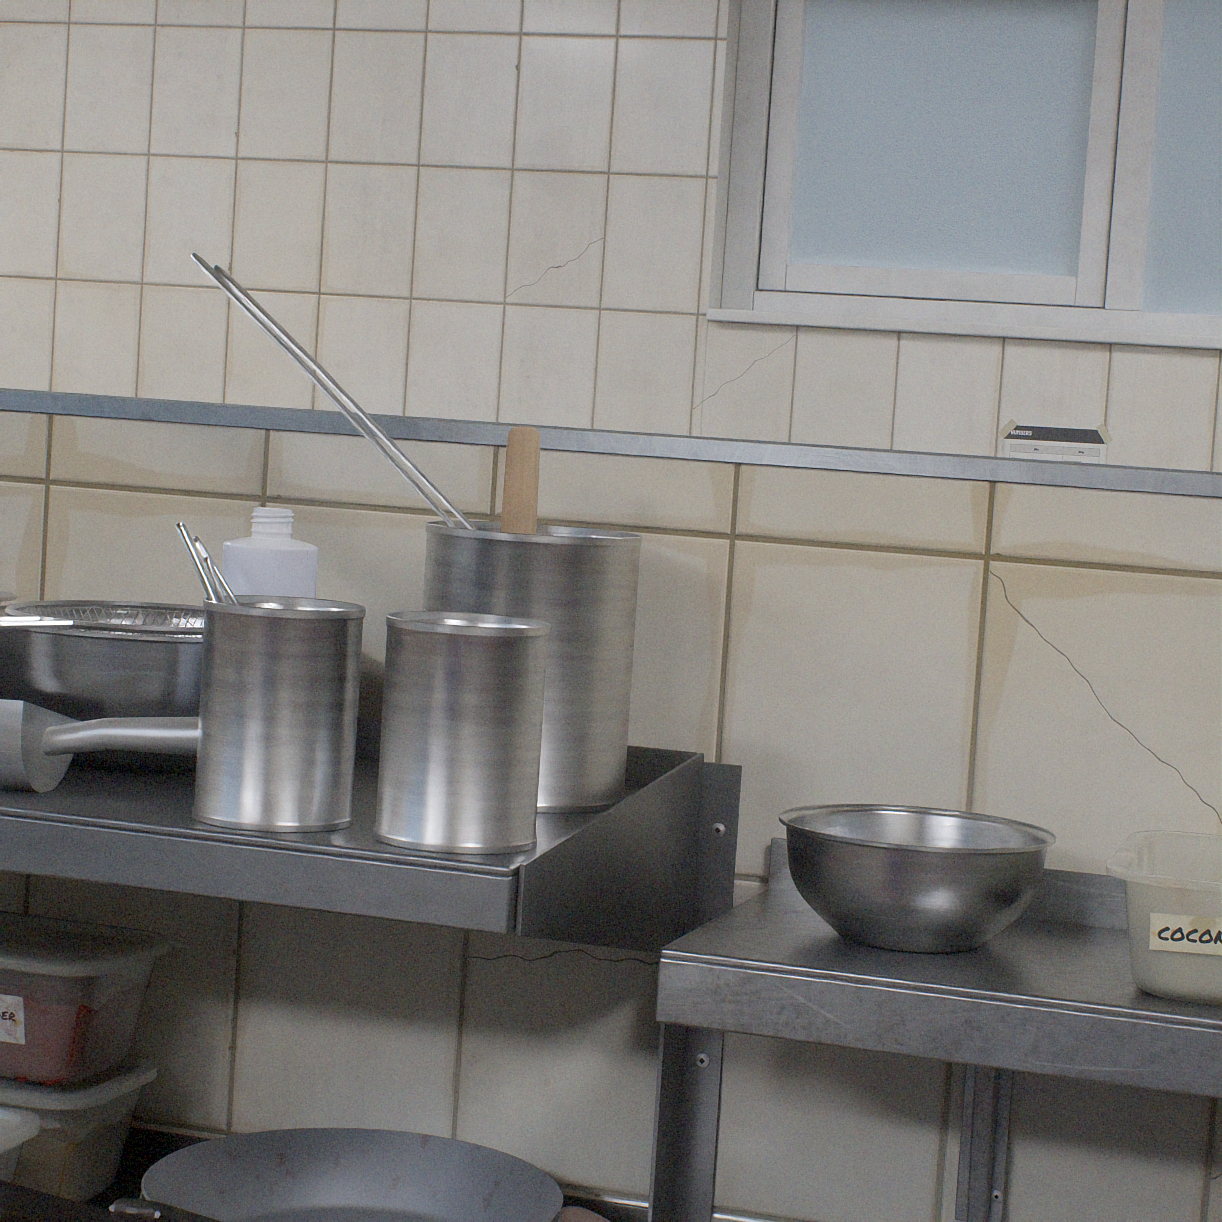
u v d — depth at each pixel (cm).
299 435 178.8
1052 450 409.0
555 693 159.4
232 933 181.9
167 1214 132.6
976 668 166.2
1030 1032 143.2
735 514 170.3
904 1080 168.6
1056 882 164.2
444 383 438.0
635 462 171.9
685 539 171.2
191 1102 183.4
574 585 159.2
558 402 432.3
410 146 437.8
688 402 425.9
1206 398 402.1
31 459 184.7
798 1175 170.9
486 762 144.1
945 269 422.0
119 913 184.4
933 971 147.5
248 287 447.5
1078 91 414.6
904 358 415.3
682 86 423.8
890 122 423.5
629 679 163.9
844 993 146.2
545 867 145.2
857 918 150.9
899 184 423.5
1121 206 410.4
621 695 162.7
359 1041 179.5
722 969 148.1
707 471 170.6
